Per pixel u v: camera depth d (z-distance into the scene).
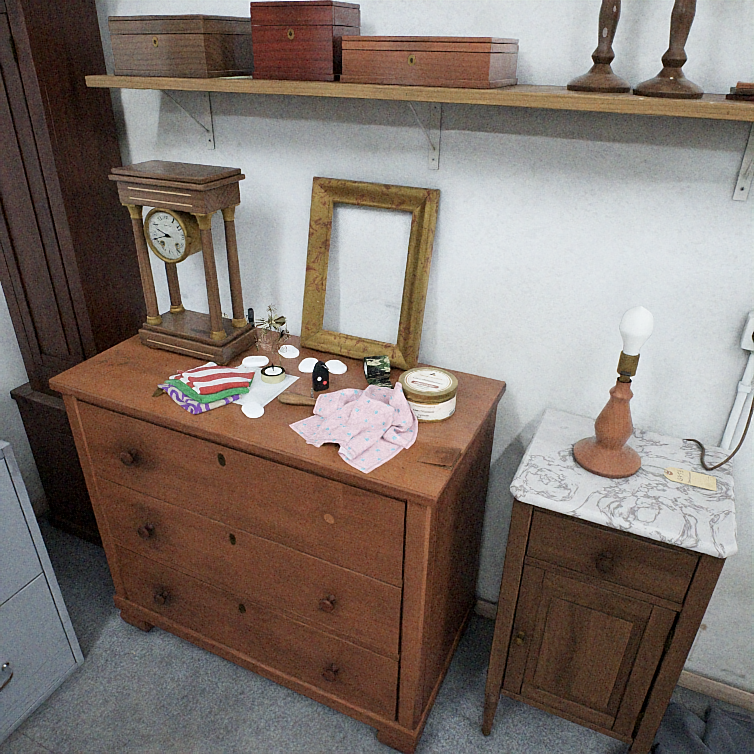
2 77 1.368
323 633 1.350
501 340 1.401
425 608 1.193
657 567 1.064
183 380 1.314
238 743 1.455
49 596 1.482
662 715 1.202
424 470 1.089
